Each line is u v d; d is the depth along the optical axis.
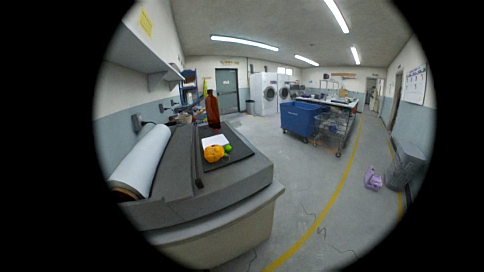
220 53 3.323
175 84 1.192
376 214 0.412
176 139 0.356
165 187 0.139
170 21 0.798
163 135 0.348
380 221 0.319
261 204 0.233
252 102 4.177
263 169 0.257
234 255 0.302
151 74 0.516
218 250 0.194
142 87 0.437
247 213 0.204
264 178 0.270
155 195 0.110
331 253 0.280
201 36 1.815
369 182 0.826
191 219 0.145
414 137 0.596
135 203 0.063
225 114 4.516
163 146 0.314
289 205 0.847
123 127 0.229
